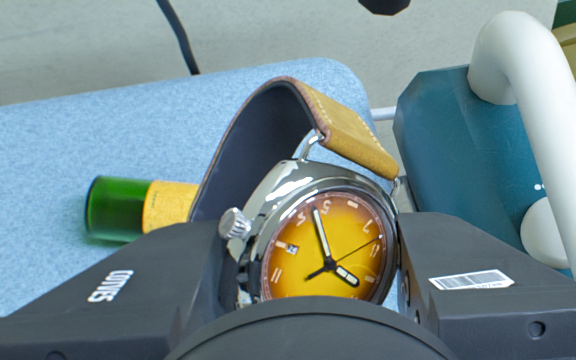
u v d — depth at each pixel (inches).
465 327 6.20
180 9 21.62
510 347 6.30
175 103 21.43
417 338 5.37
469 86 19.72
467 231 8.81
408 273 8.17
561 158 15.92
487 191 18.54
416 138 20.18
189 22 22.05
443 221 9.10
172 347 5.97
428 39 25.07
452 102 19.53
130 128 20.97
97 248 19.43
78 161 20.42
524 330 6.29
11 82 22.07
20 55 21.43
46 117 20.90
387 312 5.53
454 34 25.20
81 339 5.74
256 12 22.39
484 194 18.55
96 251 19.39
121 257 7.98
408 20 24.19
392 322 5.41
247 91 21.80
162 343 5.85
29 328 5.89
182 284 7.37
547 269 7.85
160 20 21.73
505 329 6.26
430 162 19.73
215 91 21.71
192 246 8.26
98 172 20.33
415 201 21.31
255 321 5.16
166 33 22.14
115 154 20.60
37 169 20.22
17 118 20.81
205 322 7.64
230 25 22.52
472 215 18.62
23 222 19.56
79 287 7.31
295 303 5.36
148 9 21.34
